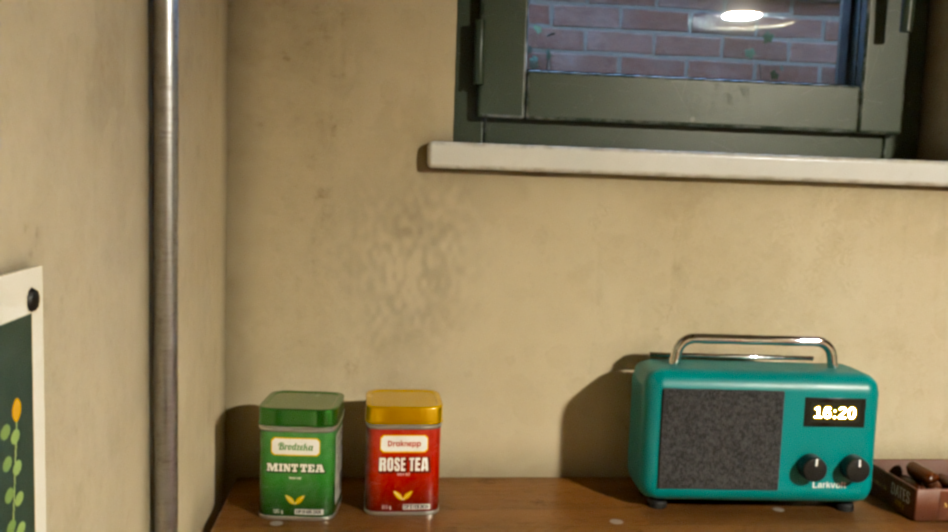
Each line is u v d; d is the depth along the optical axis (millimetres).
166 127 661
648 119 1172
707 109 1179
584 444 1082
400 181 1026
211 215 919
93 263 546
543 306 1058
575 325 1065
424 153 1025
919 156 1236
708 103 1178
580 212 1051
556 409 1073
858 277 1095
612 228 1057
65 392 503
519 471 1077
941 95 1190
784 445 969
